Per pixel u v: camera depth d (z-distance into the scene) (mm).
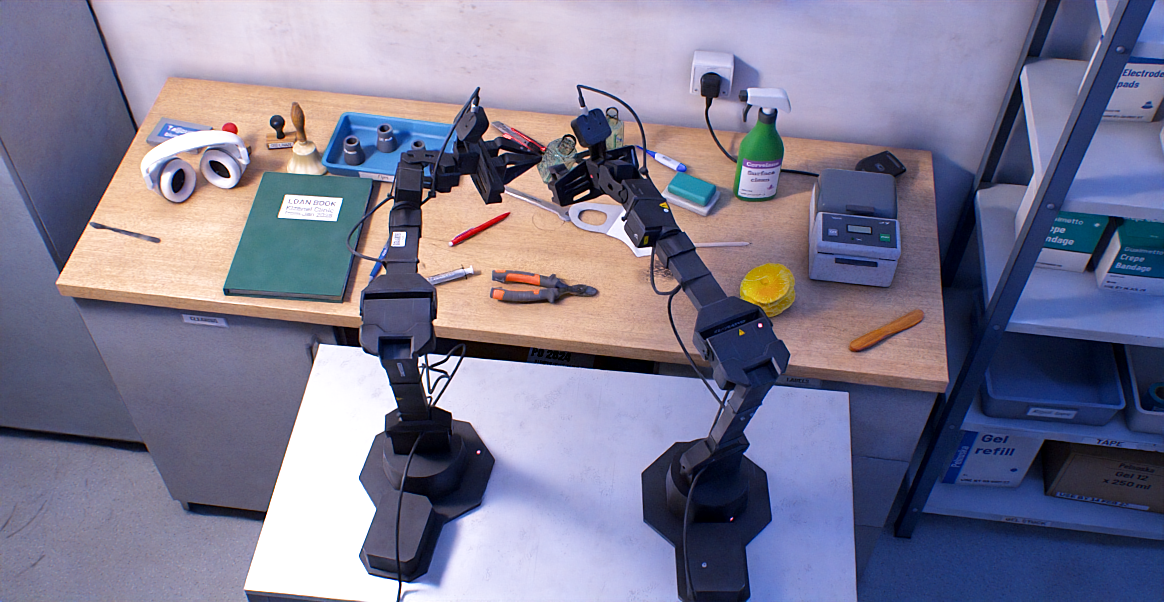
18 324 2612
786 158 2442
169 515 2906
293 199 2313
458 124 1813
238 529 2886
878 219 2191
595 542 1899
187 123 2451
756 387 1584
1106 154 2074
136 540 2862
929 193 2385
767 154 2264
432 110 2516
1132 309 2282
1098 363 2583
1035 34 2205
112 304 2261
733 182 2395
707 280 1666
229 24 2459
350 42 2455
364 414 2045
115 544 2855
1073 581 2836
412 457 1897
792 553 1893
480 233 2296
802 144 2469
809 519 1932
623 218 1757
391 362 1612
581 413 2054
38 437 3041
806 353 2126
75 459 3002
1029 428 2512
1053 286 2315
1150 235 2226
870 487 2420
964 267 2738
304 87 2567
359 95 2542
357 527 1908
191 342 2325
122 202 2332
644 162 1802
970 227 2604
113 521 2893
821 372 2117
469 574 1860
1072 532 2919
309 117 2495
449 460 1895
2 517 2895
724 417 1698
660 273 2240
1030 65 2223
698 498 1859
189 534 2875
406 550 1825
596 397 2076
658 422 2045
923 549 2883
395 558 1816
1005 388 2570
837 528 1922
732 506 1867
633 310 2182
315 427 2027
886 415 2225
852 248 2150
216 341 2312
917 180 2408
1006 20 2220
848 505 1949
